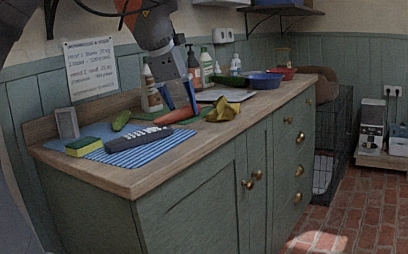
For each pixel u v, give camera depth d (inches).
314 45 95.71
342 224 61.71
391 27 77.83
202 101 42.06
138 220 21.37
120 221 22.94
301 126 53.31
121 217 22.61
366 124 84.46
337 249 53.81
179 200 25.05
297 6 61.61
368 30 82.97
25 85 30.12
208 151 26.96
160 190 22.92
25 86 30.14
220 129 29.79
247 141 34.70
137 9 25.84
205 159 27.76
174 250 25.53
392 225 56.48
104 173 21.88
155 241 22.83
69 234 32.10
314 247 56.13
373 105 89.20
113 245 25.39
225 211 32.67
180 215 25.85
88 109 37.45
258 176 35.65
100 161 24.11
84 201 25.93
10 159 29.17
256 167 38.42
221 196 31.56
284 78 53.95
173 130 30.65
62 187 28.30
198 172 27.02
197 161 26.73
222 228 32.54
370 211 63.87
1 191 10.13
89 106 37.54
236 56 63.17
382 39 80.73
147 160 23.49
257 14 78.89
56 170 27.90
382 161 78.09
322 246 55.86
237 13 69.65
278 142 43.63
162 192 23.15
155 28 27.37
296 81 53.51
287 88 47.48
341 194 74.20
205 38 58.98
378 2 77.61
